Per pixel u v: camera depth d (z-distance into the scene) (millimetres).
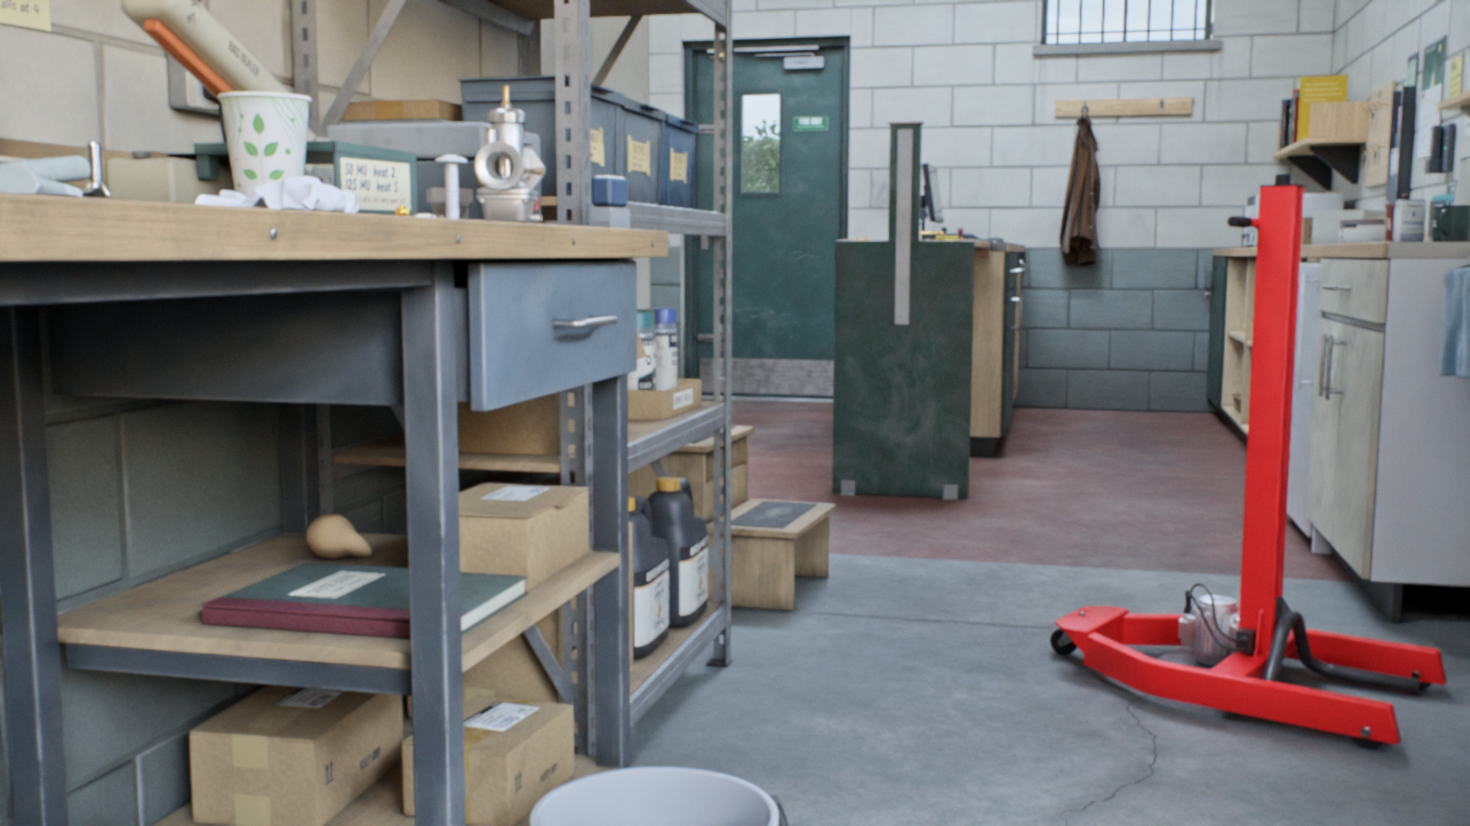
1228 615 2787
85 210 781
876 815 2151
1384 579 3276
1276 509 2692
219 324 1435
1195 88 7430
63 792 1538
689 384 2728
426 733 1389
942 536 4274
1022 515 4622
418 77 2486
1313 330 4074
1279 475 2683
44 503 1495
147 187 1315
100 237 794
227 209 912
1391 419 3231
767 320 8240
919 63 7748
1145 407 7687
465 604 1535
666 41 8064
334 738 1768
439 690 1380
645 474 3452
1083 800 2214
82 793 1686
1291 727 2560
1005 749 2440
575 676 2195
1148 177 7539
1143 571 3813
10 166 954
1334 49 7199
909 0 7719
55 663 1519
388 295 1387
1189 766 2363
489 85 2044
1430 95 5188
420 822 1403
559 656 2128
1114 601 3482
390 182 1409
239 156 1238
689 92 8129
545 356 1533
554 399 2112
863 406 4973
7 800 1569
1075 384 7759
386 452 2150
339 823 1756
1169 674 2647
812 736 2502
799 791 2246
